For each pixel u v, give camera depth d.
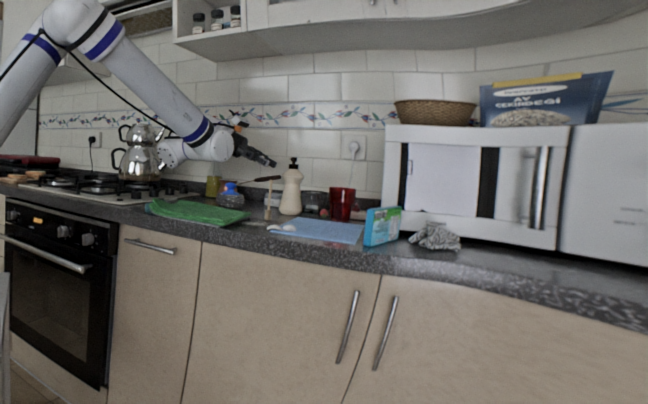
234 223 0.871
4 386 0.985
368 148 1.018
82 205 1.157
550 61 0.636
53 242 1.263
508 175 0.485
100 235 1.093
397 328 0.510
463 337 0.422
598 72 0.553
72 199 1.204
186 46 1.266
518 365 0.391
